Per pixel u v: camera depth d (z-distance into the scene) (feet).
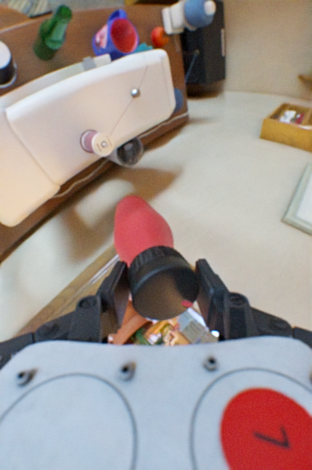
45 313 0.906
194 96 3.804
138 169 1.831
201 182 1.432
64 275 1.128
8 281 1.214
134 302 0.280
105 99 0.628
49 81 0.859
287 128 1.413
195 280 0.301
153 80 0.727
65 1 1.700
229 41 2.670
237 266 0.891
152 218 0.508
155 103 0.813
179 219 1.218
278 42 2.103
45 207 1.511
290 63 2.241
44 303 1.007
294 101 2.473
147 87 0.729
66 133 0.593
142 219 0.495
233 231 1.043
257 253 0.906
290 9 1.551
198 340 15.218
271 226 0.991
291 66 2.269
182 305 0.317
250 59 2.698
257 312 0.211
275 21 1.852
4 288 1.172
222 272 0.892
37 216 1.487
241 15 2.114
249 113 2.327
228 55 2.928
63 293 0.974
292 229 0.935
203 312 0.288
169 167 1.707
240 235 1.011
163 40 1.264
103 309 0.236
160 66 0.706
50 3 1.592
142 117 0.807
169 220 1.234
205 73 2.665
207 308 0.263
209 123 2.306
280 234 0.938
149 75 0.697
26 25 0.674
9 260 1.390
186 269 0.287
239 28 2.338
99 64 1.008
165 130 2.158
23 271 1.249
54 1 1.604
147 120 0.838
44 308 0.924
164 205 1.350
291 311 0.663
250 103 2.682
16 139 0.474
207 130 2.143
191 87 4.233
